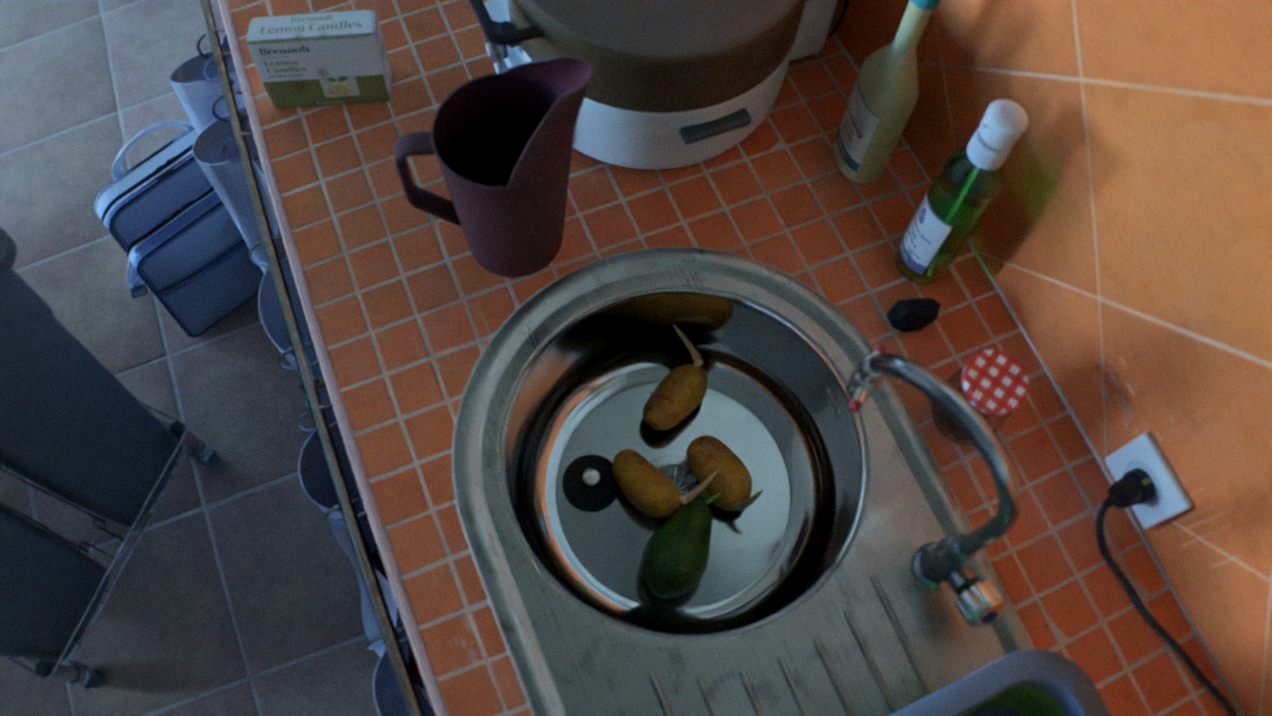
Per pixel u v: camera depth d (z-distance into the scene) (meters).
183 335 2.051
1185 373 0.829
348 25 1.064
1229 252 0.734
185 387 2.002
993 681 0.784
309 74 1.107
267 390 2.004
